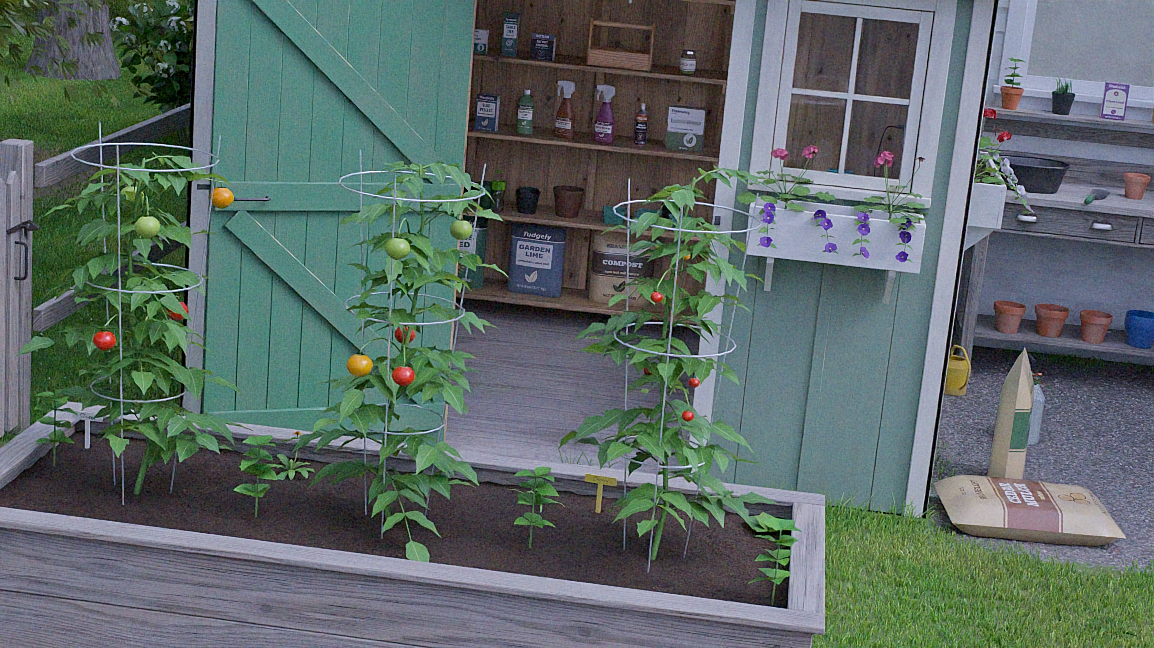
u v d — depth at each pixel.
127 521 4.847
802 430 6.828
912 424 6.770
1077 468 7.566
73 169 7.018
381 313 4.797
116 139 7.429
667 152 8.692
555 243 8.982
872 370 6.741
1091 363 9.206
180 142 12.730
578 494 5.342
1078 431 8.068
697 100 9.044
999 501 6.715
